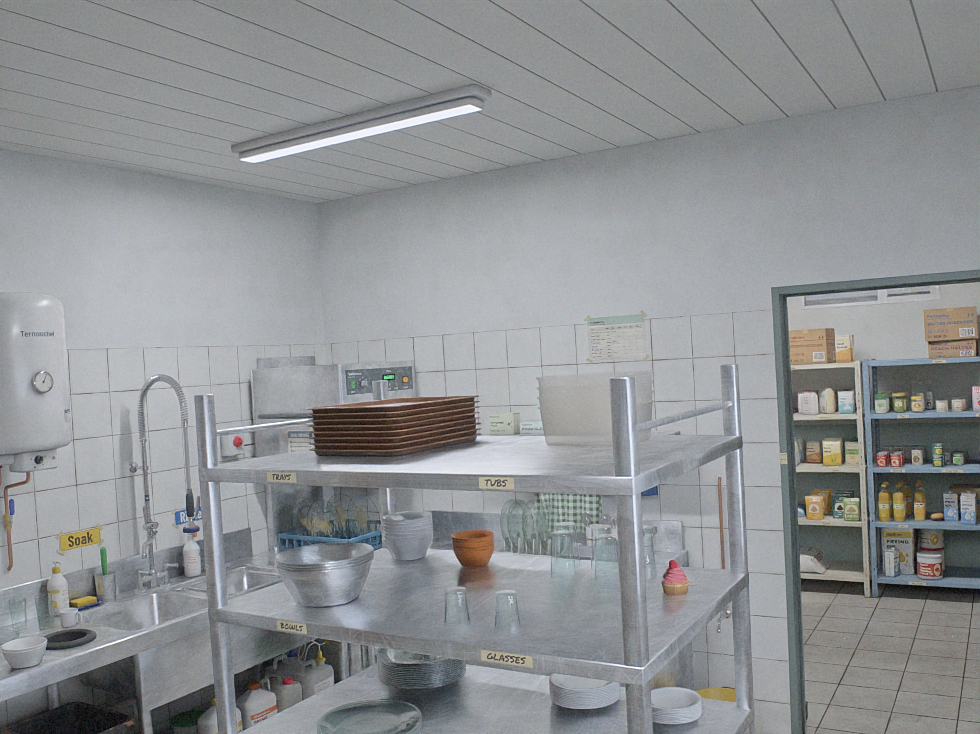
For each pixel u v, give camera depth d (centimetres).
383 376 463.0
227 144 378.5
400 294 498.4
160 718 413.9
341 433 225.4
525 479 170.0
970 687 445.7
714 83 331.2
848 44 293.0
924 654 498.6
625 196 427.3
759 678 402.2
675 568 206.2
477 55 286.9
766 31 277.6
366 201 508.3
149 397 418.5
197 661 352.4
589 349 440.0
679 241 414.4
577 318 442.9
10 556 352.2
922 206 360.1
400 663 253.5
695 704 214.2
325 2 237.1
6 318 318.1
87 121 330.1
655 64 305.4
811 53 301.0
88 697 381.8
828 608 600.6
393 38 267.2
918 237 361.4
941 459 595.8
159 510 420.3
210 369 451.7
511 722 222.5
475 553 243.4
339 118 348.8
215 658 217.2
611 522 423.5
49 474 372.0
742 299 400.2
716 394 408.1
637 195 424.1
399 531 255.9
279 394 456.5
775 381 394.0
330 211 522.4
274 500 478.8
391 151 410.4
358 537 450.7
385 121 338.7
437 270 484.9
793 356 652.5
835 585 656.5
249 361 475.3
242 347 471.3
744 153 397.1
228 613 213.9
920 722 409.5
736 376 220.7
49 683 294.1
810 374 682.6
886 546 627.8
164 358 427.1
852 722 416.0
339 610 208.9
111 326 402.0
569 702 225.9
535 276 454.1
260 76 293.9
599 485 162.1
